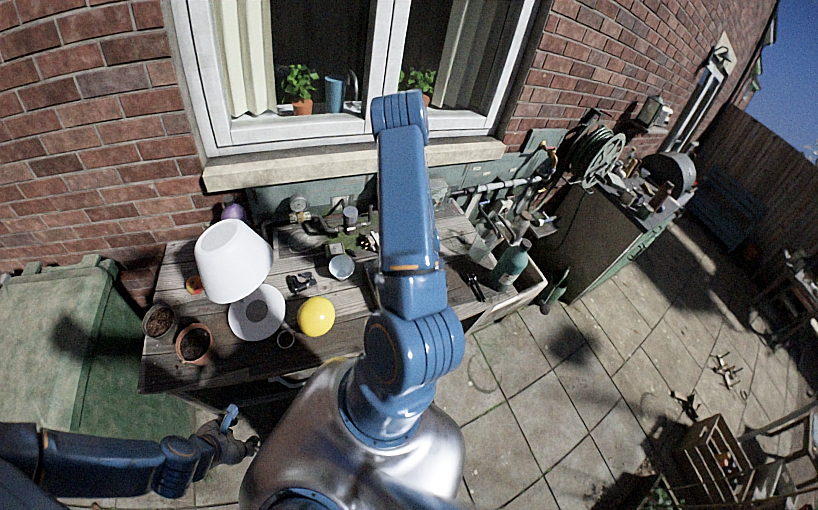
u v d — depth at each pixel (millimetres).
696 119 2430
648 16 967
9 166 495
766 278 1948
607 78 1159
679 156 1629
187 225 909
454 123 1086
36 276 543
